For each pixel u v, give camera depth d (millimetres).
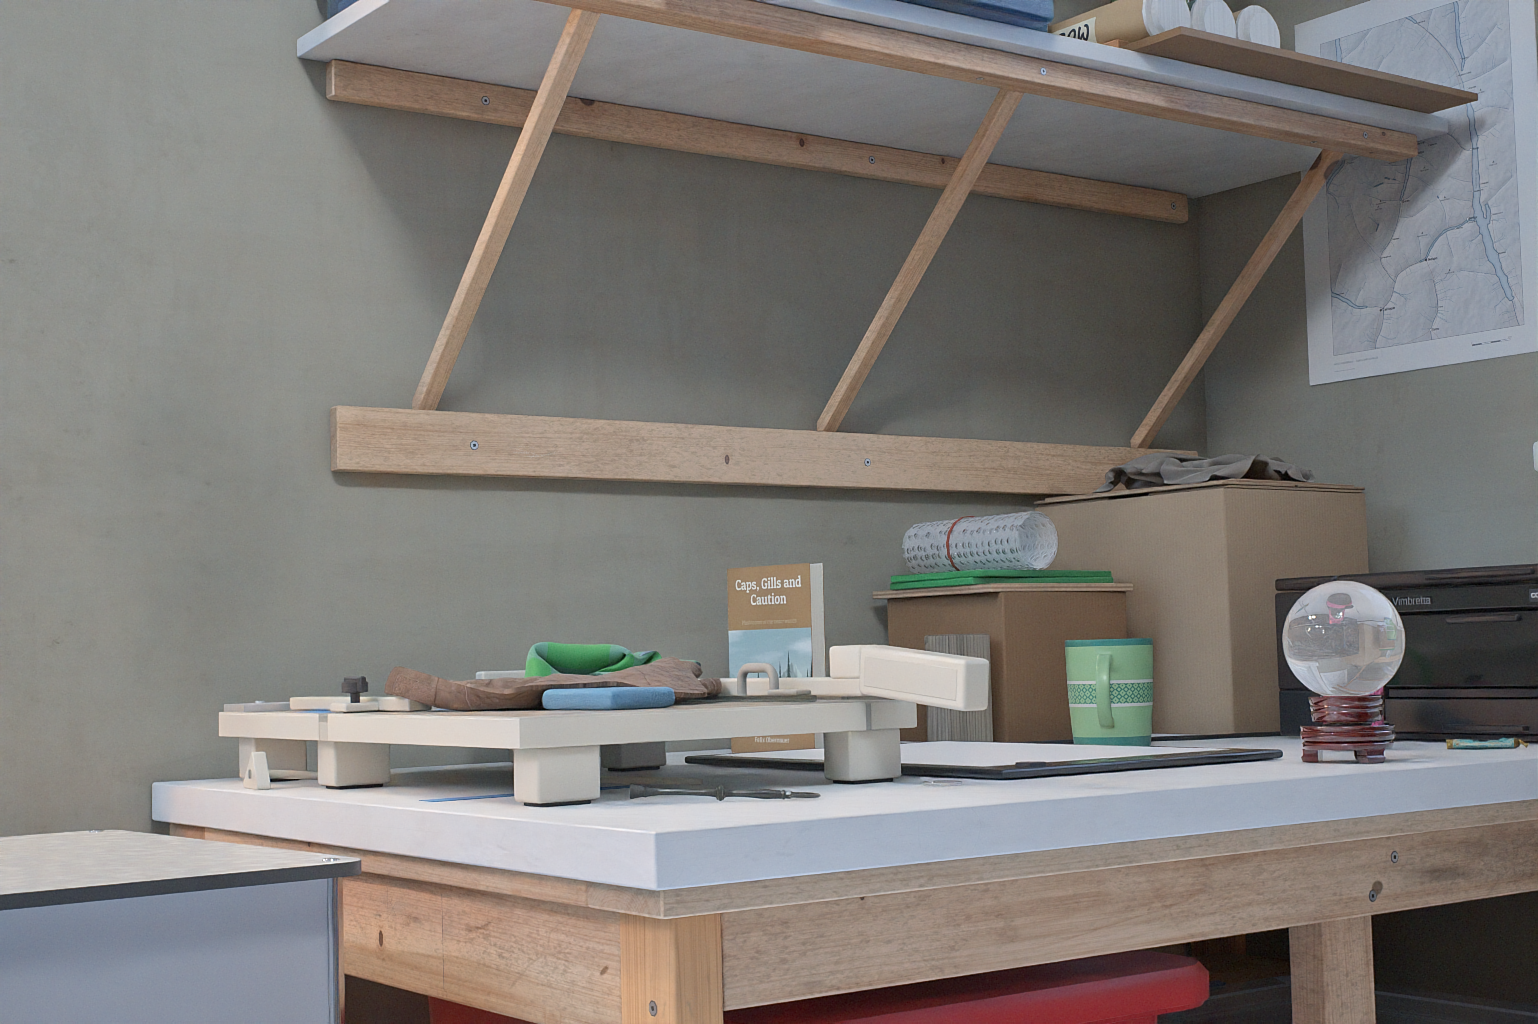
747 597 2185
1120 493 2461
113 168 1944
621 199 2276
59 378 1901
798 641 2130
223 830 1808
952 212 2240
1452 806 1679
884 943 1370
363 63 2085
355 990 2032
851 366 2358
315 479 2043
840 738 1625
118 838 1595
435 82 2127
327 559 2045
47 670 1878
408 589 2094
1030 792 1479
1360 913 1655
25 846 1543
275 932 1337
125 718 1917
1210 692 2343
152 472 1947
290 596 2019
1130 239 2744
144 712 1927
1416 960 2521
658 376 2289
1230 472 2400
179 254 1976
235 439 1997
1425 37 2529
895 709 1639
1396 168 2561
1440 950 2494
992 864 1399
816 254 2431
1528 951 2397
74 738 1888
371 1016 2040
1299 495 2407
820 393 2421
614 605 2236
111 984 1266
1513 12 2431
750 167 2382
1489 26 2457
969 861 1388
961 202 2235
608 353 2253
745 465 2326
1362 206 2601
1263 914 1588
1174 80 2226
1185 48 2174
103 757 1902
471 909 1484
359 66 2078
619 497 2249
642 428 2248
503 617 2156
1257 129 2338
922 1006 1414
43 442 1889
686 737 1521
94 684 1902
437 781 1815
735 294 2358
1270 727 2351
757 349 2371
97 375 1922
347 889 1653
